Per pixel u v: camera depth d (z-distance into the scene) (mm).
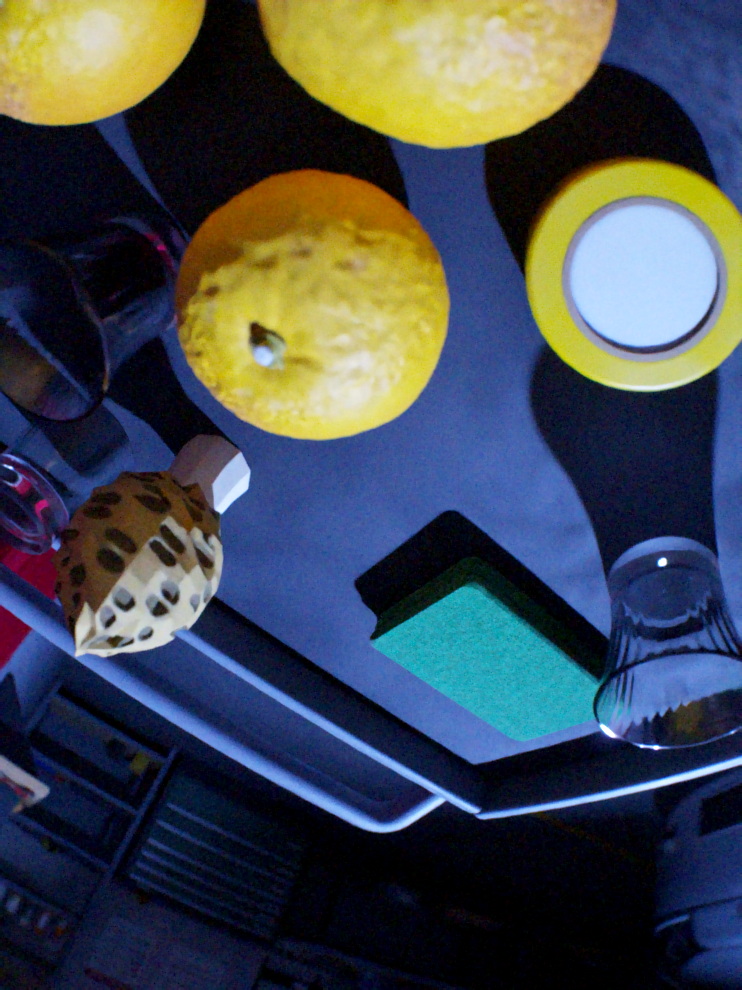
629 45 71
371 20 55
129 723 3438
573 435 153
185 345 121
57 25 66
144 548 153
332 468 199
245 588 276
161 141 128
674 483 148
